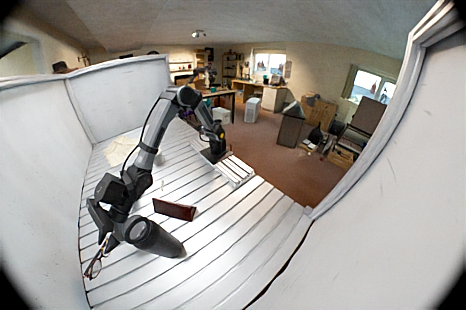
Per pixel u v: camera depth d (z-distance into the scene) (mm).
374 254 64
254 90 4194
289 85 3186
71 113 470
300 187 1344
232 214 423
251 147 1997
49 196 178
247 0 950
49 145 245
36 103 172
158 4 772
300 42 2377
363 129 1586
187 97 327
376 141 178
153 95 956
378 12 407
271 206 451
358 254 88
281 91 3112
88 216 306
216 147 613
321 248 186
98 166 551
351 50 1649
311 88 2760
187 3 965
